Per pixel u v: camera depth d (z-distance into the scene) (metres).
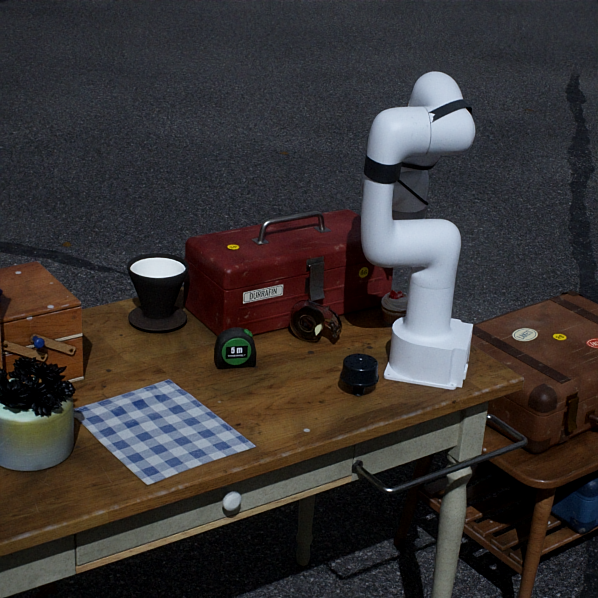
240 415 2.056
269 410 2.076
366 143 5.761
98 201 4.917
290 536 3.013
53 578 1.861
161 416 2.034
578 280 4.493
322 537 3.016
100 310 2.373
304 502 2.829
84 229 4.653
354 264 2.376
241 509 2.028
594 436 2.641
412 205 2.258
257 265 2.253
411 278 2.153
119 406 2.047
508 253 4.680
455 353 2.158
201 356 2.232
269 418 2.053
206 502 1.977
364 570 2.909
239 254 2.279
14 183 5.047
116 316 2.354
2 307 2.030
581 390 2.560
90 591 2.778
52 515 1.774
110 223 4.720
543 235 4.865
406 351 2.174
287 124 5.952
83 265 4.361
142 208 4.875
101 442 1.953
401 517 2.971
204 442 1.973
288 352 2.265
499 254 4.666
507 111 6.376
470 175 5.447
